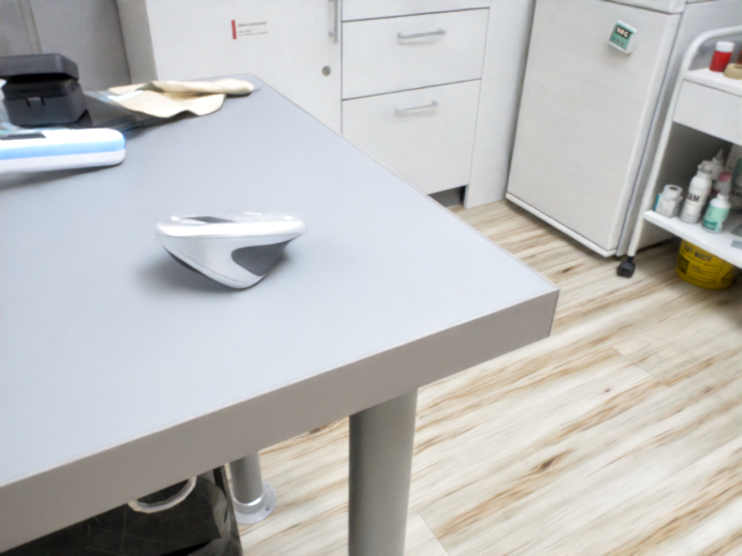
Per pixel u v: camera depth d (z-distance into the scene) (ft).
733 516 4.245
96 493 1.126
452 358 1.453
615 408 5.081
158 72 5.367
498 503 4.302
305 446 4.696
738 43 6.095
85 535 2.267
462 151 7.507
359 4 5.962
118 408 1.171
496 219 7.790
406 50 6.457
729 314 6.190
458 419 4.952
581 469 4.558
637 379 5.376
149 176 2.039
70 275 1.545
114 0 6.157
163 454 1.159
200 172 2.072
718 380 5.382
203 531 2.419
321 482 4.424
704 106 5.484
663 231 7.095
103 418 1.150
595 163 6.574
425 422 4.919
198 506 2.380
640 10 5.676
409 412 1.733
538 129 7.175
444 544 4.034
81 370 1.257
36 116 2.233
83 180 2.006
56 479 1.068
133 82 6.448
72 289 1.494
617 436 4.830
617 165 6.333
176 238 1.412
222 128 2.420
